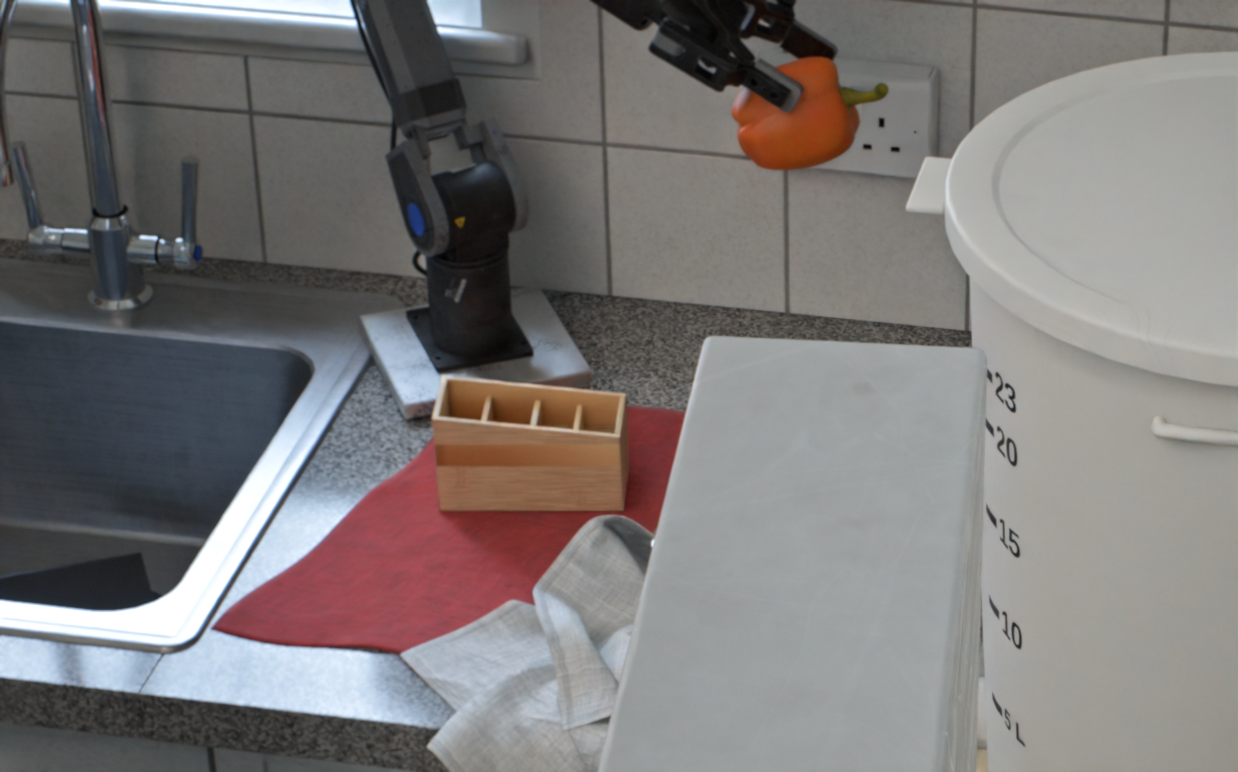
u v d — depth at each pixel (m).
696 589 0.424
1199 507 1.704
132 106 2.777
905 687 0.409
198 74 2.753
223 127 2.778
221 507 2.812
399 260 2.828
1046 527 1.770
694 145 2.734
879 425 0.459
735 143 2.728
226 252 2.844
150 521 2.828
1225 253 1.723
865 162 2.689
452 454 2.510
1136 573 1.743
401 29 2.617
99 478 2.813
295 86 2.748
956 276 2.771
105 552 2.814
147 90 2.767
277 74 2.744
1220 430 1.671
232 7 2.722
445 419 2.494
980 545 0.488
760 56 2.670
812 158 2.372
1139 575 1.743
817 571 0.429
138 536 2.834
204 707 2.328
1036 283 1.682
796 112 2.352
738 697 0.405
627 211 2.775
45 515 2.838
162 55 2.747
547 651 2.390
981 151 1.801
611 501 2.539
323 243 2.828
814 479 0.447
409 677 2.359
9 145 2.494
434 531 2.514
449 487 2.525
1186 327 1.652
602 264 2.806
